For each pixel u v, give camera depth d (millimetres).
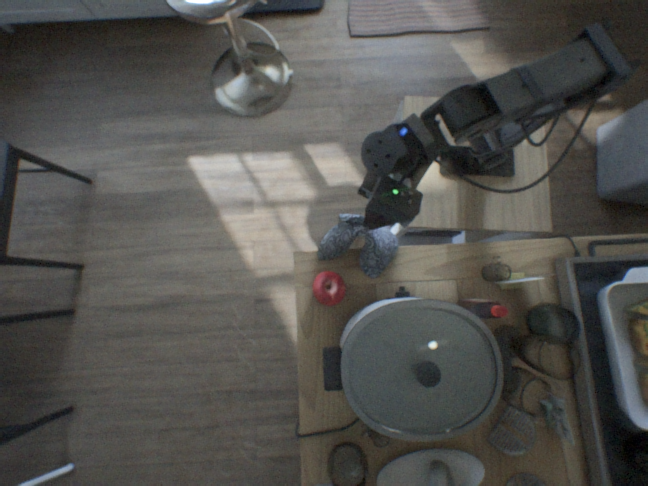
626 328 781
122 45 1826
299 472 1469
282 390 1526
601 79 511
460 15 1845
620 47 1816
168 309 1588
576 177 1693
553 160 1708
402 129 479
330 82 1784
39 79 1792
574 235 1643
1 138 1736
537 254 880
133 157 1716
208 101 1768
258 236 1646
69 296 1599
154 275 1615
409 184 543
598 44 487
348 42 1825
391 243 832
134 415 1510
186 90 1779
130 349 1558
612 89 567
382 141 488
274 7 1856
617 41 1822
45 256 1632
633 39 1824
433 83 1782
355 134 1734
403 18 1843
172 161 1712
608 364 773
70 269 1621
